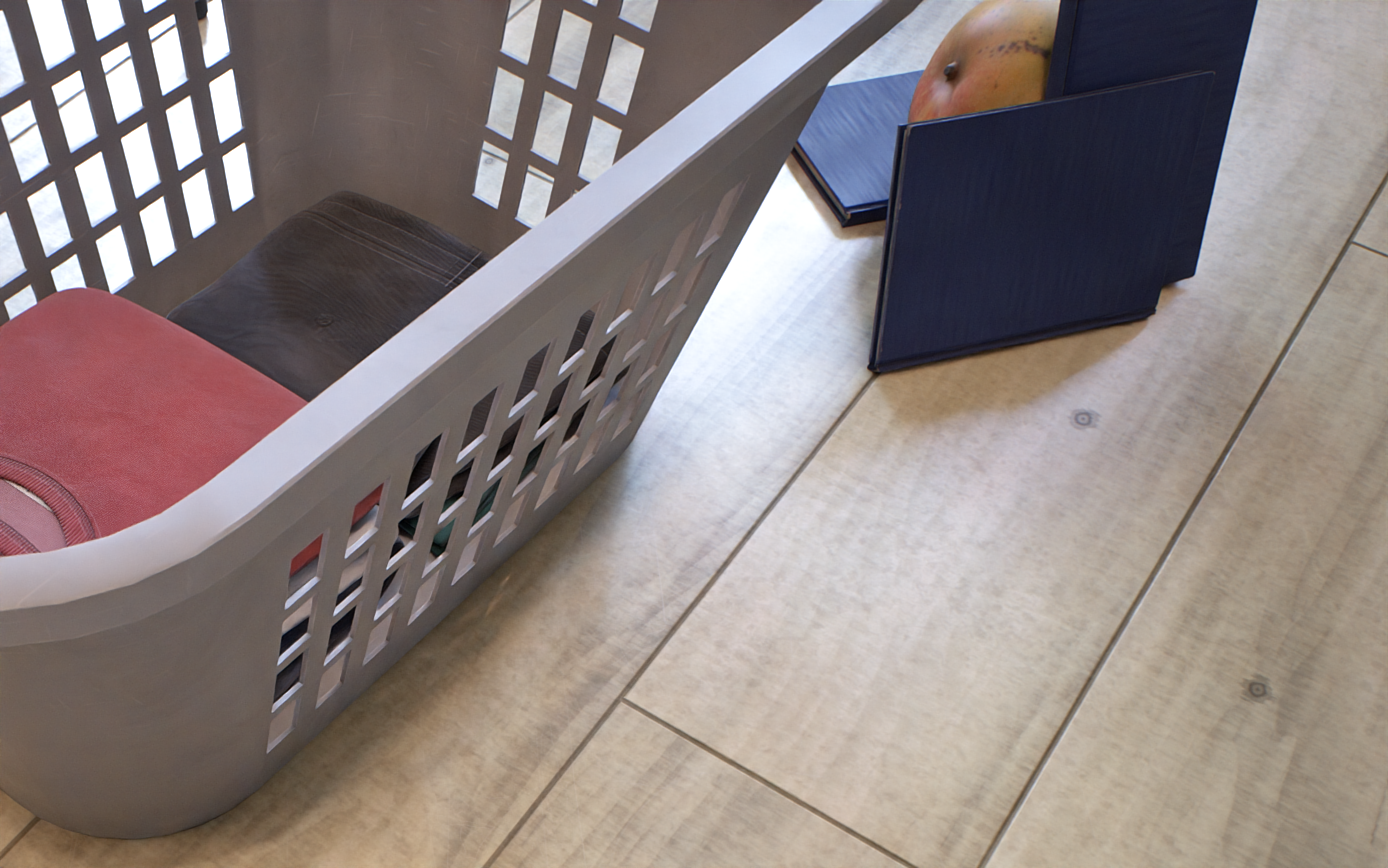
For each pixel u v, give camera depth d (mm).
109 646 408
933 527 707
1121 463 731
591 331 531
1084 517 712
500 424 519
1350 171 855
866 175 832
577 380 559
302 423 371
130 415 601
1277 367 768
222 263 784
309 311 721
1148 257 758
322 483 374
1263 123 878
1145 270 762
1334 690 658
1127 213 739
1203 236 783
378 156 787
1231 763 637
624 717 647
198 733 507
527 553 697
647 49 654
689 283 691
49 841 612
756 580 689
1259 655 668
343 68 748
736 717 648
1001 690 657
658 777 631
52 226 819
